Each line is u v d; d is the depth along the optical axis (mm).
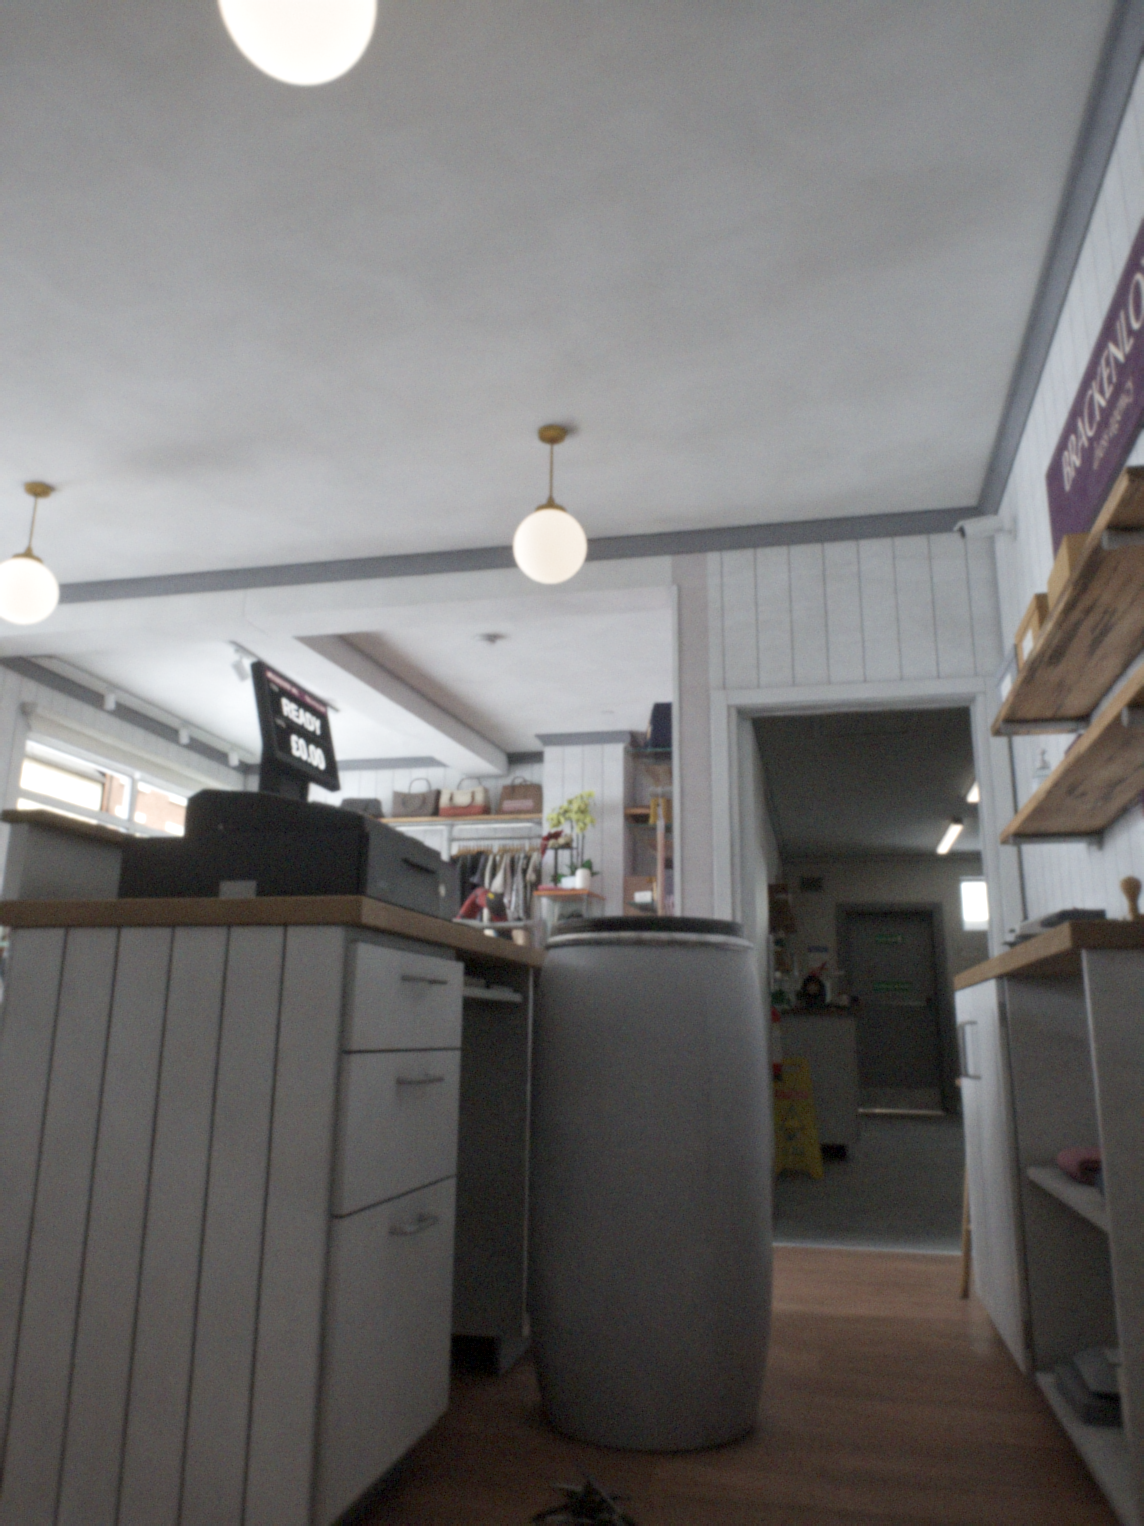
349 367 3601
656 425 3921
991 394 3702
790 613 4608
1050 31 2361
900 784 8508
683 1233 2061
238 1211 1556
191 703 7349
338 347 3496
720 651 4634
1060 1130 2275
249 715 7612
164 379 3680
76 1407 1540
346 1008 1610
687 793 4519
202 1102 1607
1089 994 1615
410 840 1915
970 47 2403
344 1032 1602
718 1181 2106
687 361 3545
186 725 7772
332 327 3397
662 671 6574
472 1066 2615
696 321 3345
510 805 8211
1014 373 3578
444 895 2016
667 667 6502
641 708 7325
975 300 3231
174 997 1656
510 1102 2576
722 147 2686
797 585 4630
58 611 5431
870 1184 5720
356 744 8344
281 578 5174
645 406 3803
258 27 1749
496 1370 2441
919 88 2510
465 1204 2542
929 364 3542
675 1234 2058
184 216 2938
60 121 2632
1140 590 2195
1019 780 4155
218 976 1649
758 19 2344
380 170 2773
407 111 2593
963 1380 2452
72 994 1695
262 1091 1591
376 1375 1626
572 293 3226
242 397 3780
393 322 3369
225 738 8223
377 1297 1642
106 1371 1543
